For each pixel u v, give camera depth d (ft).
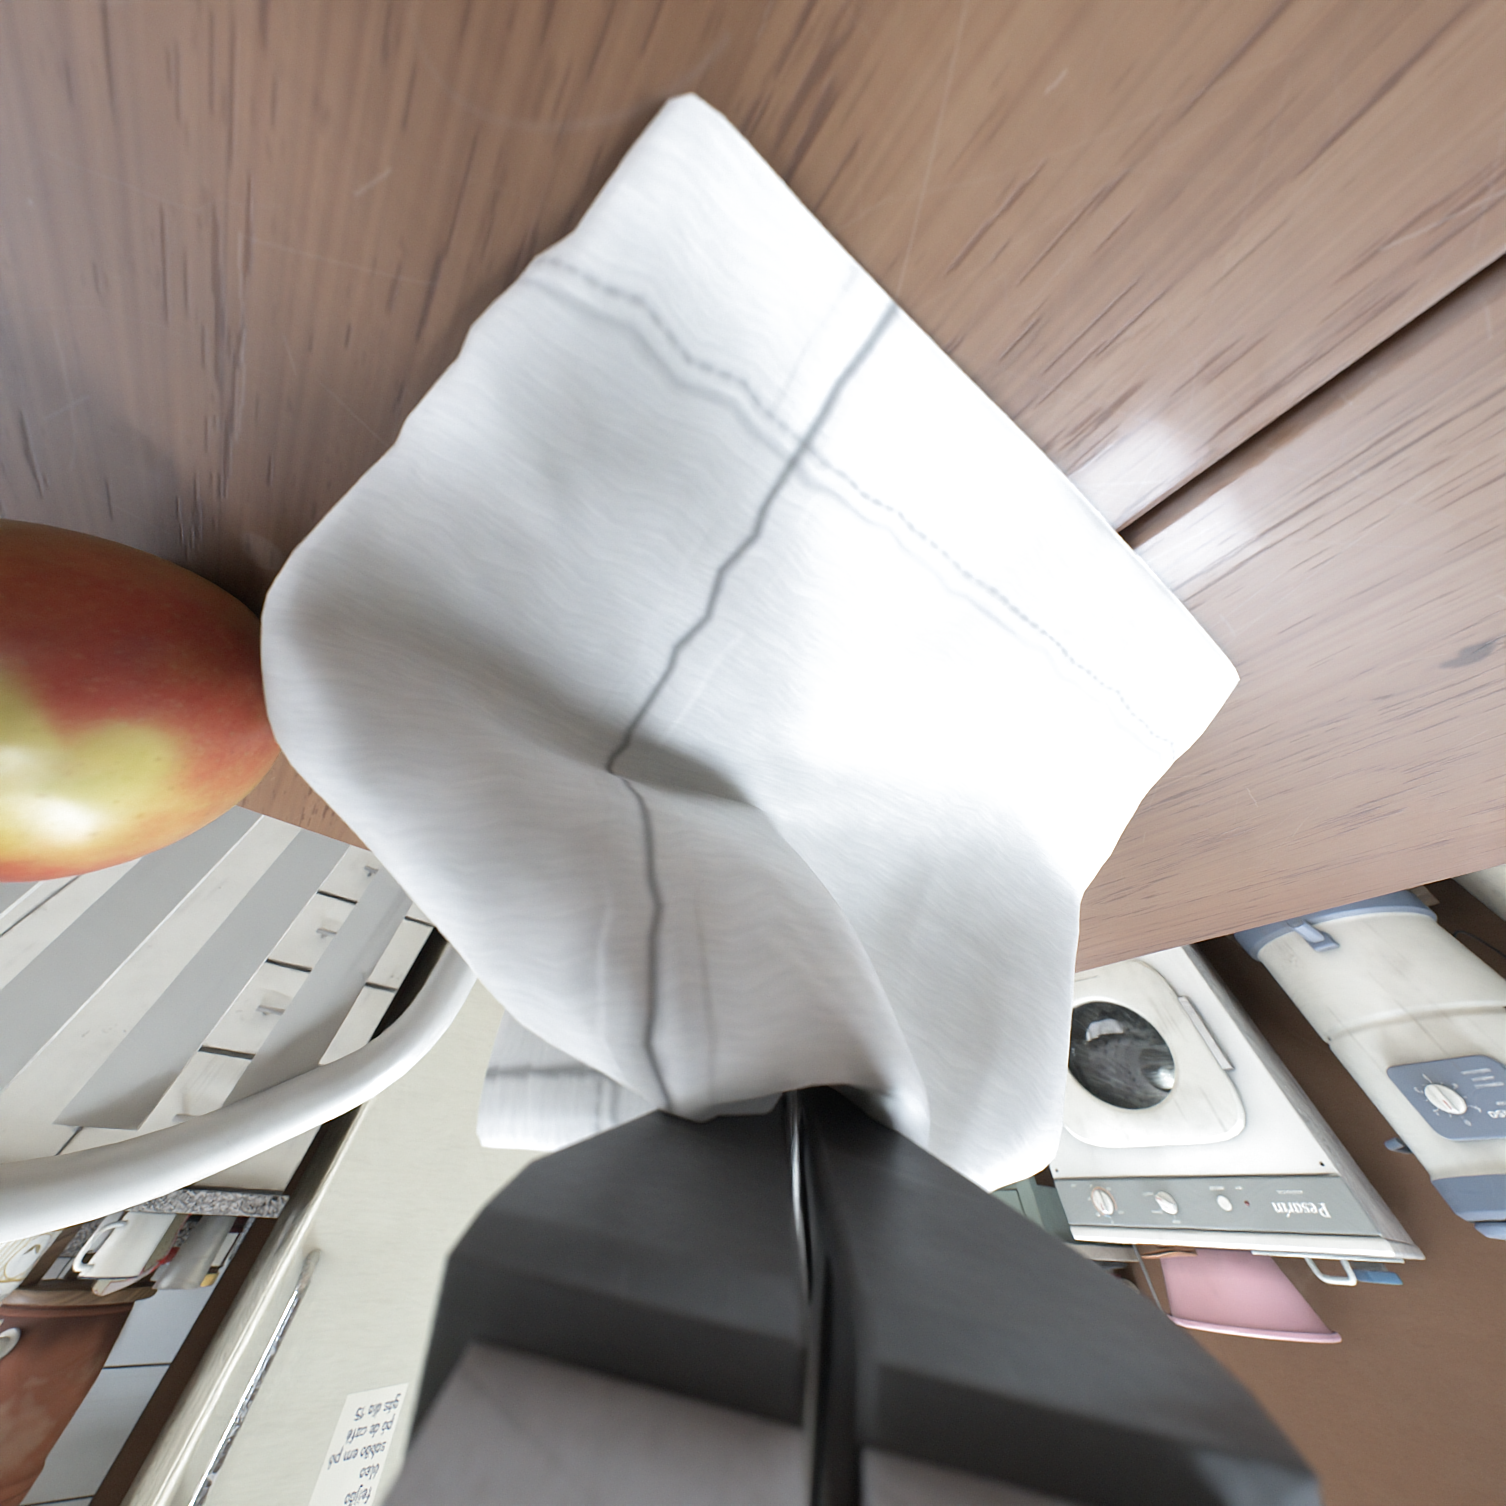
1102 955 0.645
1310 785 0.397
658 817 0.241
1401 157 0.170
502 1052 0.250
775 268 0.189
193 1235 2.906
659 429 0.216
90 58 0.166
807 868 0.286
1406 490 0.243
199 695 0.246
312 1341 2.726
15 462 0.261
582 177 0.181
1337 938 3.799
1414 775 0.384
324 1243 2.946
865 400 0.221
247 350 0.222
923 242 0.189
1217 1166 3.428
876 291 0.197
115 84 0.170
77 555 0.228
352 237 0.195
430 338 0.216
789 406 0.222
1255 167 0.173
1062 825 0.384
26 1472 2.565
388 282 0.204
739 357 0.206
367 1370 2.785
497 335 0.192
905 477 0.238
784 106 0.168
